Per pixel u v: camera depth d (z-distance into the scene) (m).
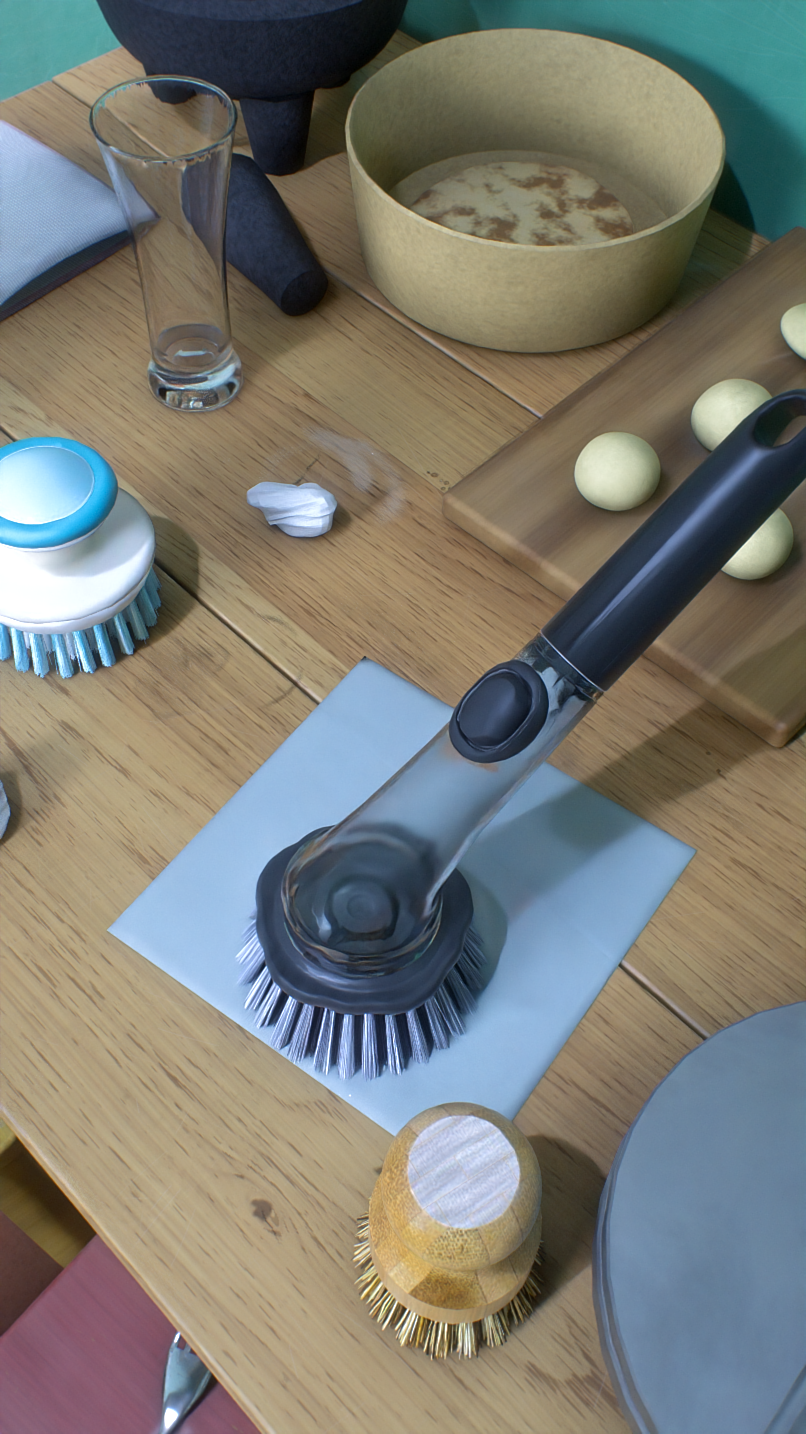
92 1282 0.759
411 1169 0.418
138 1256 0.488
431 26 0.956
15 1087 0.521
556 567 0.656
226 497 0.698
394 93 0.801
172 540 0.681
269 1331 0.475
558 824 0.593
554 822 0.593
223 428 0.727
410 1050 0.531
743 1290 0.447
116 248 0.807
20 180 0.811
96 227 0.794
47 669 0.629
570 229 0.800
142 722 0.618
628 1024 0.542
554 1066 0.531
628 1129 0.518
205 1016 0.539
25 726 0.615
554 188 0.822
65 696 0.625
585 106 0.834
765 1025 0.499
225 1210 0.498
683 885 0.578
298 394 0.743
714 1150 0.473
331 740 0.615
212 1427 0.720
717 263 0.816
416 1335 0.476
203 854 0.580
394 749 0.613
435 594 0.665
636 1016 0.544
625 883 0.577
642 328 0.781
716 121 0.763
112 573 0.607
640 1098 0.525
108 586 0.603
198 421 0.729
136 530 0.622
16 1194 0.896
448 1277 0.436
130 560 0.612
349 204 0.840
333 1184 0.504
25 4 2.019
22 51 2.059
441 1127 0.425
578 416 0.715
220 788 0.599
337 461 0.715
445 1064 0.530
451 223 0.800
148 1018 0.538
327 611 0.657
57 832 0.585
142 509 0.631
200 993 0.544
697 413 0.689
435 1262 0.414
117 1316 0.749
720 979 0.554
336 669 0.638
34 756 0.606
